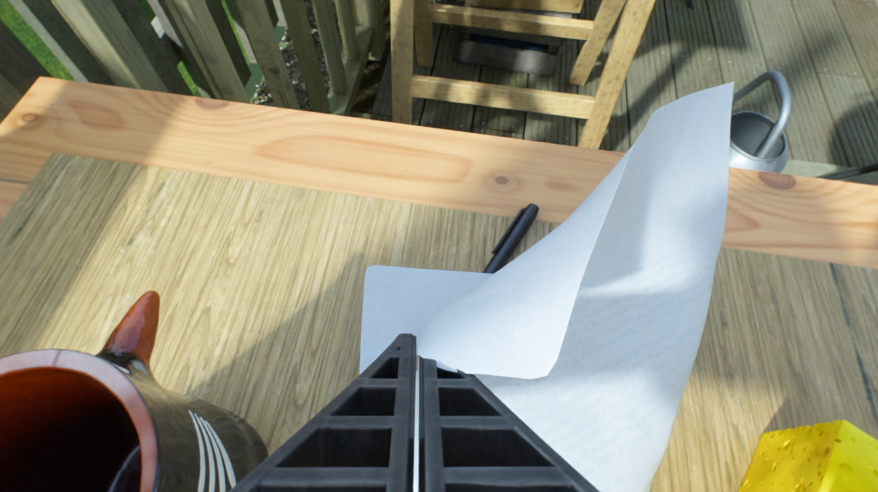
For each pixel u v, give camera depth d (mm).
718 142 227
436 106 1308
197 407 175
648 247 205
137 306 164
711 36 1475
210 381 230
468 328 120
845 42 1472
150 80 480
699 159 216
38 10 663
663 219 207
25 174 291
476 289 139
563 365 184
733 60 1421
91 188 286
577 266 112
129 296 252
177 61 1007
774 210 287
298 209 281
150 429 126
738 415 226
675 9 1540
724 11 1539
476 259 266
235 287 255
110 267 260
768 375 236
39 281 255
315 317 247
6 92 337
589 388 186
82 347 238
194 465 145
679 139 199
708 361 239
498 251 260
